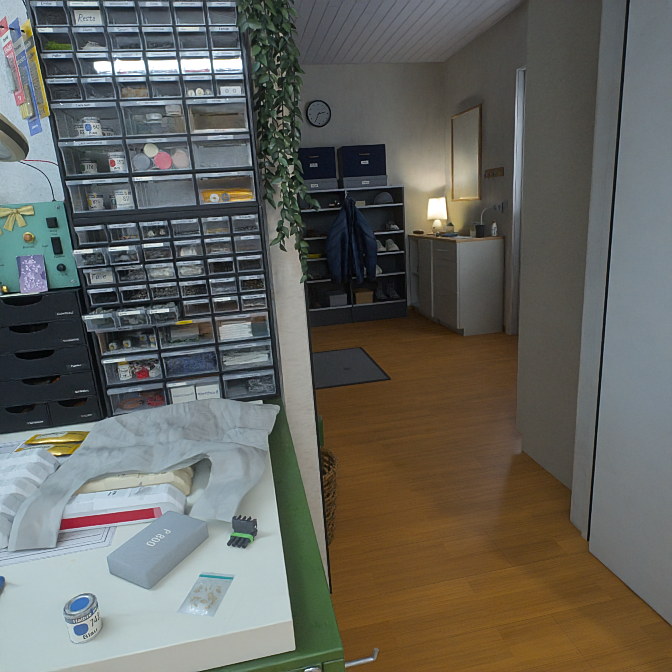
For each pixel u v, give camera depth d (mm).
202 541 619
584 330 1553
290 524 711
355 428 2593
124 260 969
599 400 1514
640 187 1225
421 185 5040
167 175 1009
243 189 1015
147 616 512
